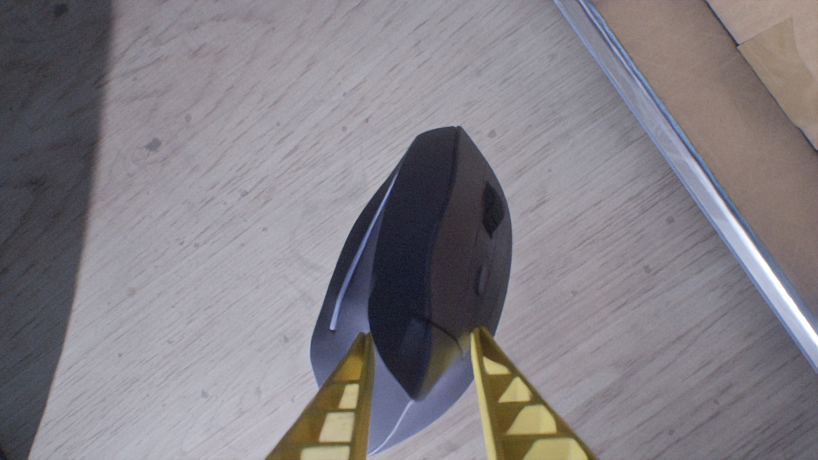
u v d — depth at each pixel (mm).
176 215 345
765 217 279
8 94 347
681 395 340
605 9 281
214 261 344
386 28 344
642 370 341
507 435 126
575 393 341
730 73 280
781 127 279
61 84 346
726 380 340
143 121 346
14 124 347
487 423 134
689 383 340
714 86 280
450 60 343
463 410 342
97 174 346
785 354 340
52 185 346
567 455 125
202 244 344
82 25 346
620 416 340
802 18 235
